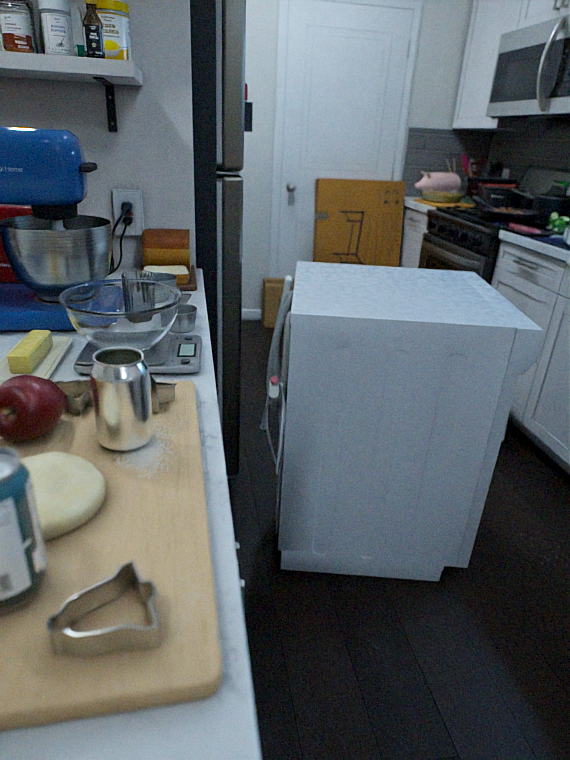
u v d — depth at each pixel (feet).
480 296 5.115
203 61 4.523
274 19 10.381
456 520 5.168
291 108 11.107
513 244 8.085
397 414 4.708
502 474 7.382
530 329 4.283
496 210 8.640
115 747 1.127
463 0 10.789
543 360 7.470
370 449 4.869
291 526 5.308
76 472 1.775
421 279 5.625
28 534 1.304
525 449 8.022
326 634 4.869
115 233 4.706
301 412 4.739
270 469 7.218
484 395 4.573
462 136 11.939
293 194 11.873
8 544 1.258
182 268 4.485
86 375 2.785
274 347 5.293
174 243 4.522
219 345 5.714
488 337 4.345
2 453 1.320
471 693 4.414
